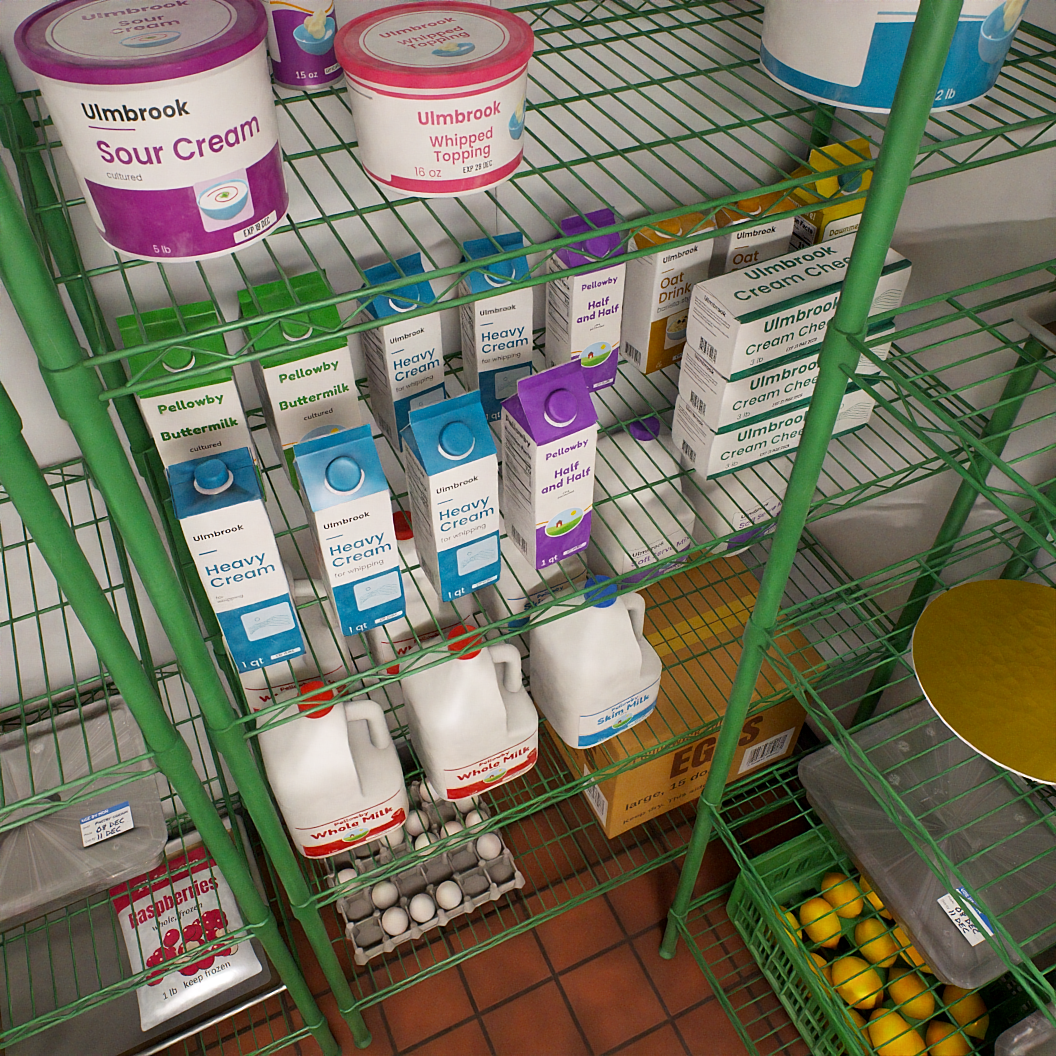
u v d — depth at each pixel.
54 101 0.599
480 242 1.047
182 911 1.559
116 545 1.052
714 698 1.544
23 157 0.839
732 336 0.970
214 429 0.999
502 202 1.200
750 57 1.216
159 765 0.891
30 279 0.543
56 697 1.439
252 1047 1.648
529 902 1.818
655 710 1.529
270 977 1.534
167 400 0.957
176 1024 1.487
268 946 1.236
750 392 1.035
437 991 1.709
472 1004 1.694
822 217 1.185
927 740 1.305
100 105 0.584
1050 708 0.946
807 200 1.200
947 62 0.795
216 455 0.824
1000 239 1.152
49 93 0.597
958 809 1.236
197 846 1.685
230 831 1.703
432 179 0.717
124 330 0.938
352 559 0.888
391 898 1.581
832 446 1.584
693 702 1.539
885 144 0.642
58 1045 1.468
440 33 0.711
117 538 1.060
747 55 1.212
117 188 0.628
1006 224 1.137
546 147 0.789
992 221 1.154
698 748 1.593
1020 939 1.121
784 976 1.456
